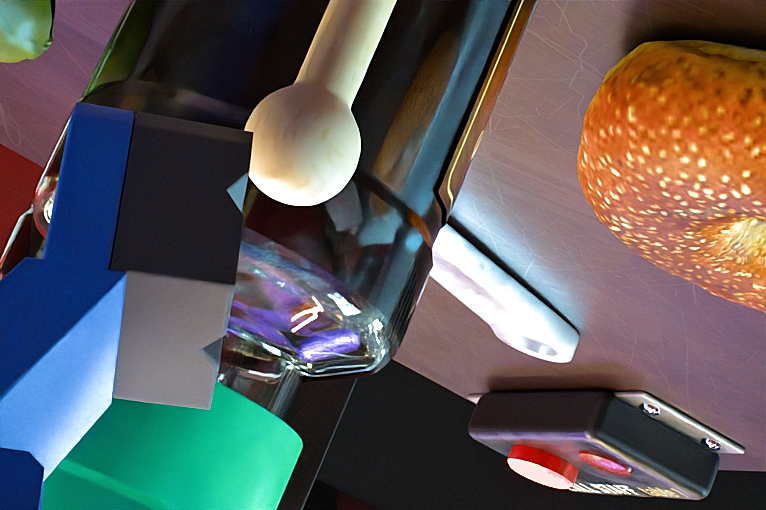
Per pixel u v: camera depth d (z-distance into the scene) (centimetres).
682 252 40.8
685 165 36.7
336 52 19.4
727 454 67.5
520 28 29.9
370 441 143.5
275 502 27.9
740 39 36.9
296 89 19.2
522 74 43.0
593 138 38.8
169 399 15.1
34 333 13.1
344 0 19.6
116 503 26.0
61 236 13.8
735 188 36.3
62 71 56.7
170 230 14.0
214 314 14.1
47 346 13.1
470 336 66.4
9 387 12.8
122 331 14.3
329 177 19.1
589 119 38.9
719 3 35.8
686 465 66.5
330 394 127.2
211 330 14.3
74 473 26.0
